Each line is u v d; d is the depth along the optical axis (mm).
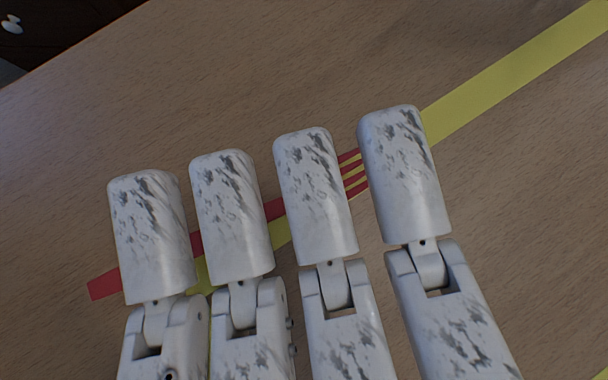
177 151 185
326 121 186
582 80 186
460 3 196
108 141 187
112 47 196
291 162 58
